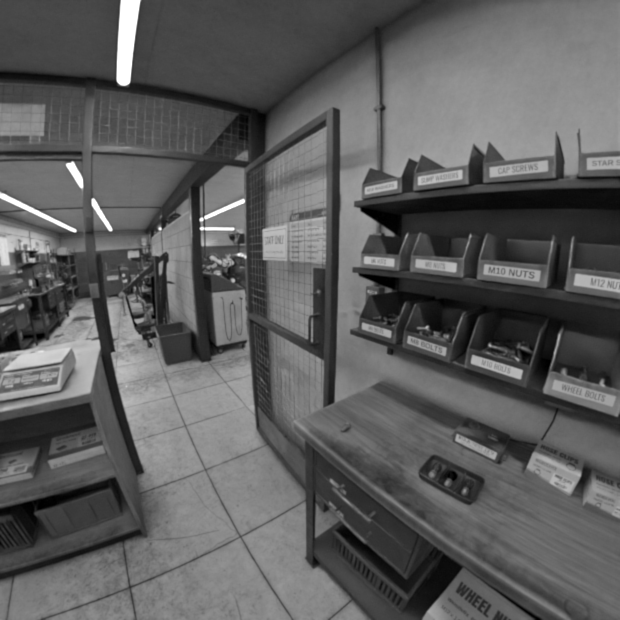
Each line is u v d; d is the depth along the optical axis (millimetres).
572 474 470
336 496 792
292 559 1082
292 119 1444
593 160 332
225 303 3661
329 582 968
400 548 583
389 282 1013
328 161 945
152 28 778
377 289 1095
